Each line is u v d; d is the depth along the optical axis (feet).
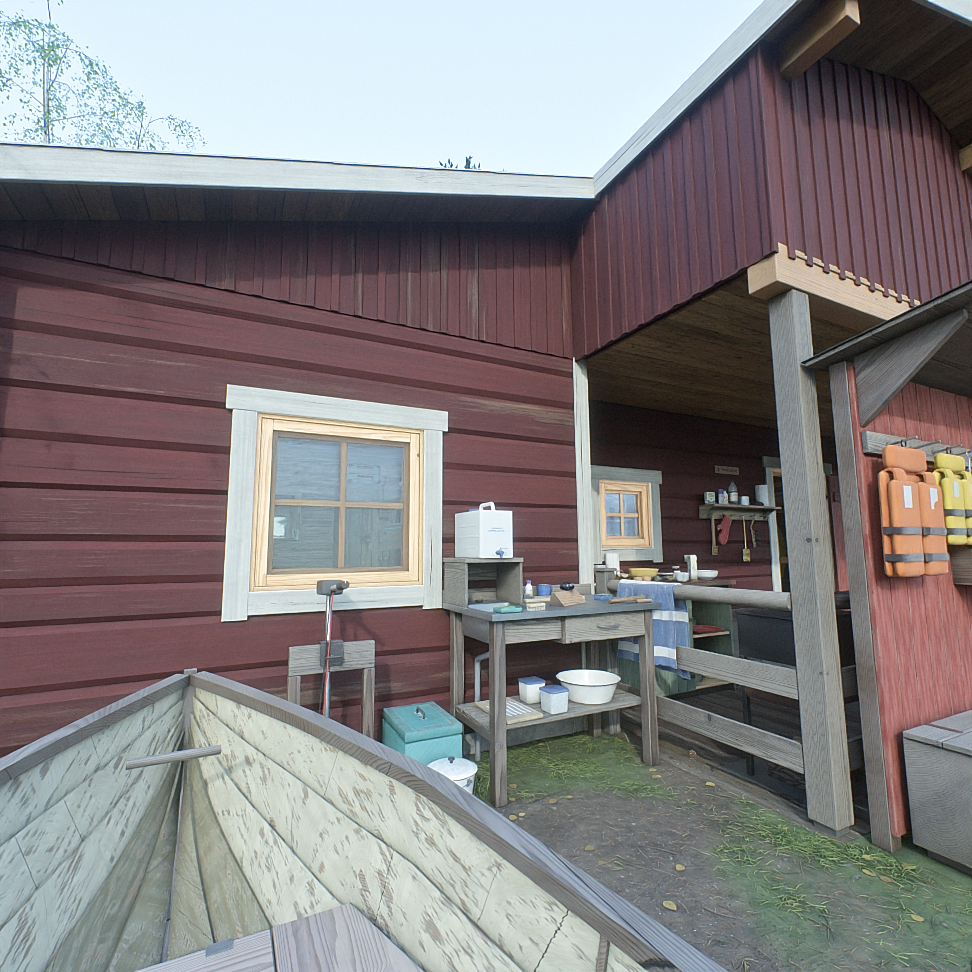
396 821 3.386
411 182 9.030
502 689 7.797
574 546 11.190
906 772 6.387
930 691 7.056
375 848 3.378
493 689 7.777
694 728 8.763
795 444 7.410
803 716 7.125
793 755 7.236
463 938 2.742
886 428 7.300
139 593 7.519
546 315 11.555
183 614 7.767
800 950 4.851
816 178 8.084
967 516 7.232
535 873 2.531
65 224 7.607
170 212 8.064
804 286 7.651
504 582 9.716
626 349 11.150
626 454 15.262
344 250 9.570
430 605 9.460
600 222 11.048
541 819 7.227
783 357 7.636
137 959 3.557
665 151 9.367
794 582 7.327
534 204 10.864
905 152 9.641
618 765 8.983
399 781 3.430
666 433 16.130
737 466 17.497
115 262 7.878
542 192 10.368
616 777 8.530
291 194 8.421
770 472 18.175
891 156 9.443
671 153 9.277
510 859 2.666
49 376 7.323
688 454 16.468
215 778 4.490
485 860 2.831
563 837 6.781
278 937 2.961
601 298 10.893
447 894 2.953
